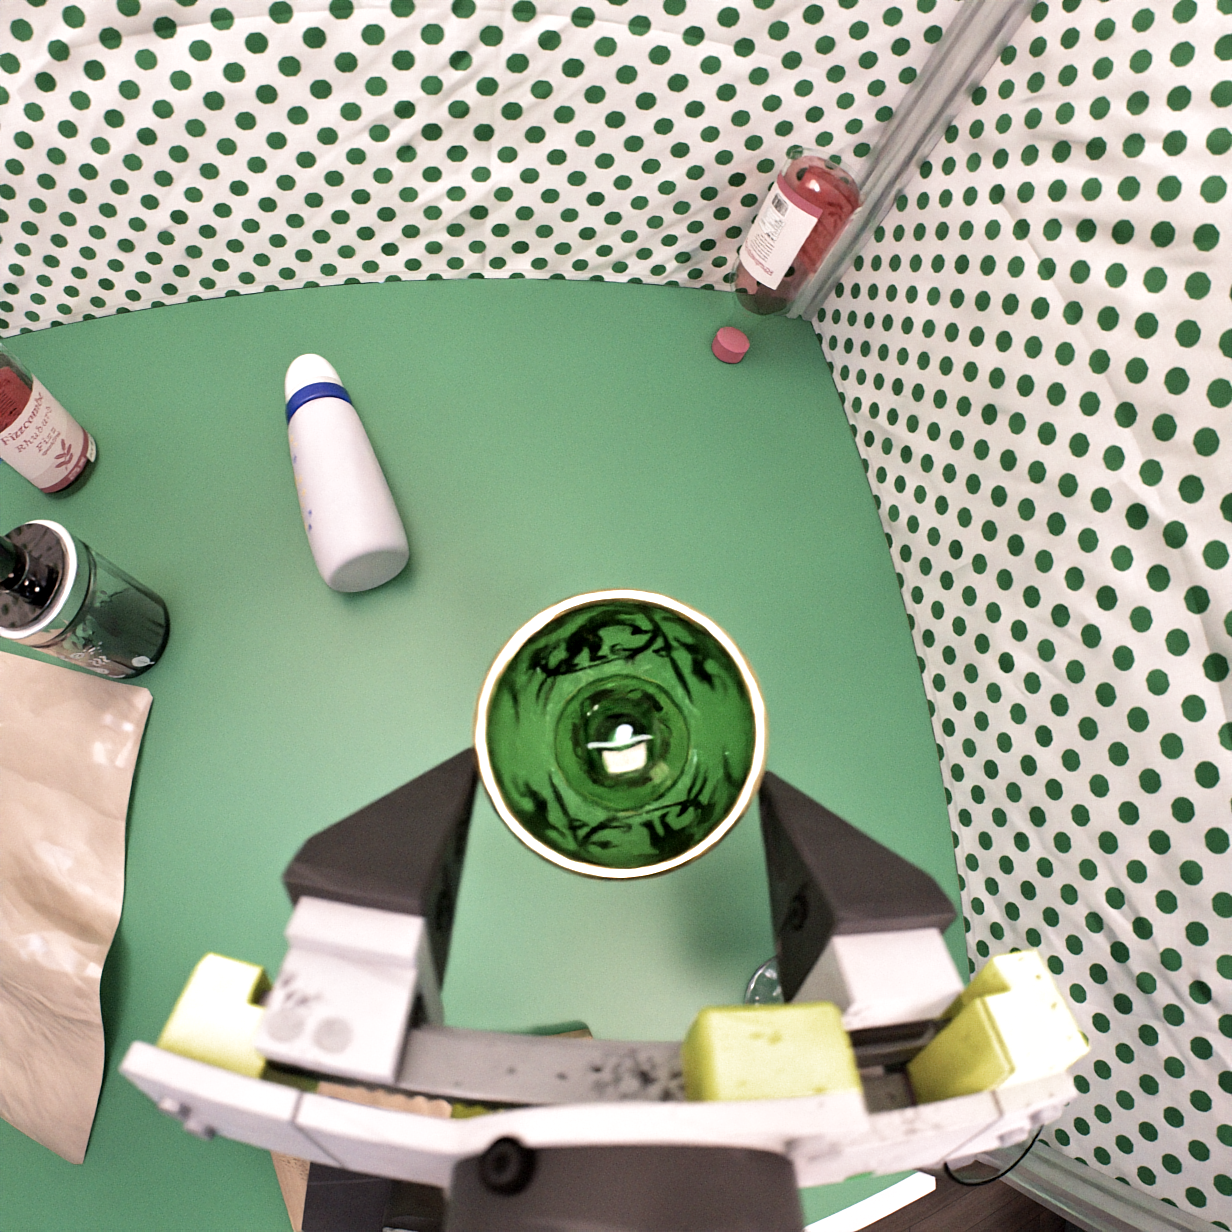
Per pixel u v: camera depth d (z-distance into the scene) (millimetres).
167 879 289
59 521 330
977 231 327
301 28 229
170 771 309
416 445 411
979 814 387
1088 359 270
